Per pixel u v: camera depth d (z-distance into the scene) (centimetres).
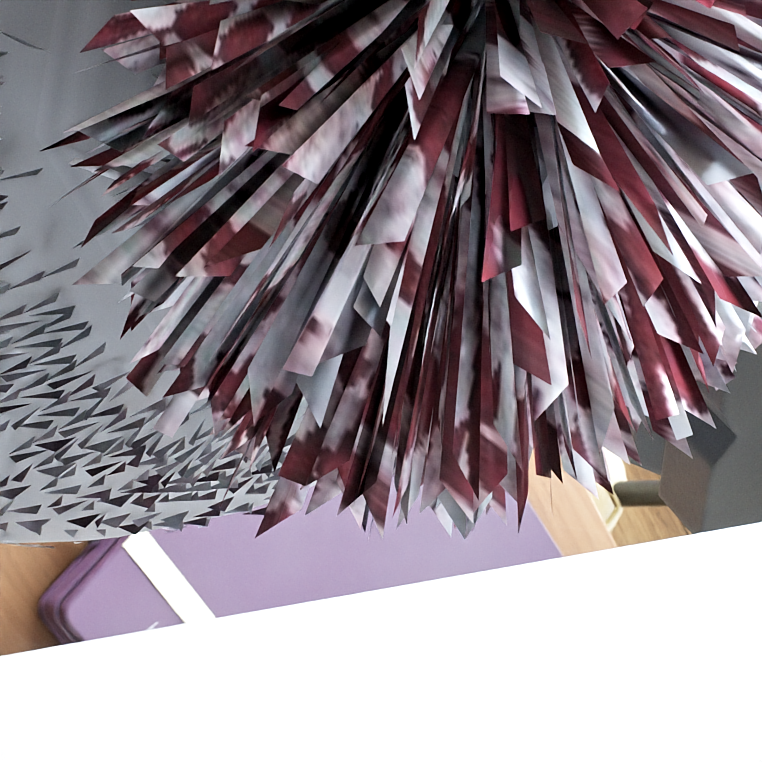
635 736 6.7
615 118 9.9
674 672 7.1
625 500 138.8
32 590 72.7
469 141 9.0
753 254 9.9
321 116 8.7
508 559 87.2
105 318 11.1
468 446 9.6
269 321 10.2
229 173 10.0
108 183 10.5
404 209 8.7
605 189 9.6
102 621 71.8
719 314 10.6
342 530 80.1
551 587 7.6
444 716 6.8
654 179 9.8
